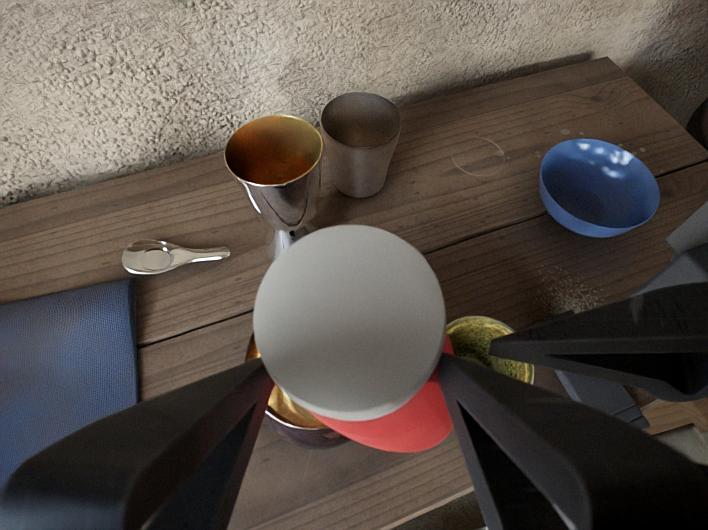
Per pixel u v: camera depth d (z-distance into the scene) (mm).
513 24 577
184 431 82
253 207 381
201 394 101
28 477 66
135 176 520
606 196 511
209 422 92
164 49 449
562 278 464
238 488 112
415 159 545
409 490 359
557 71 642
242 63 494
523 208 511
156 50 447
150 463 70
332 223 493
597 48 682
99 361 400
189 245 473
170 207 498
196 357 411
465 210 507
